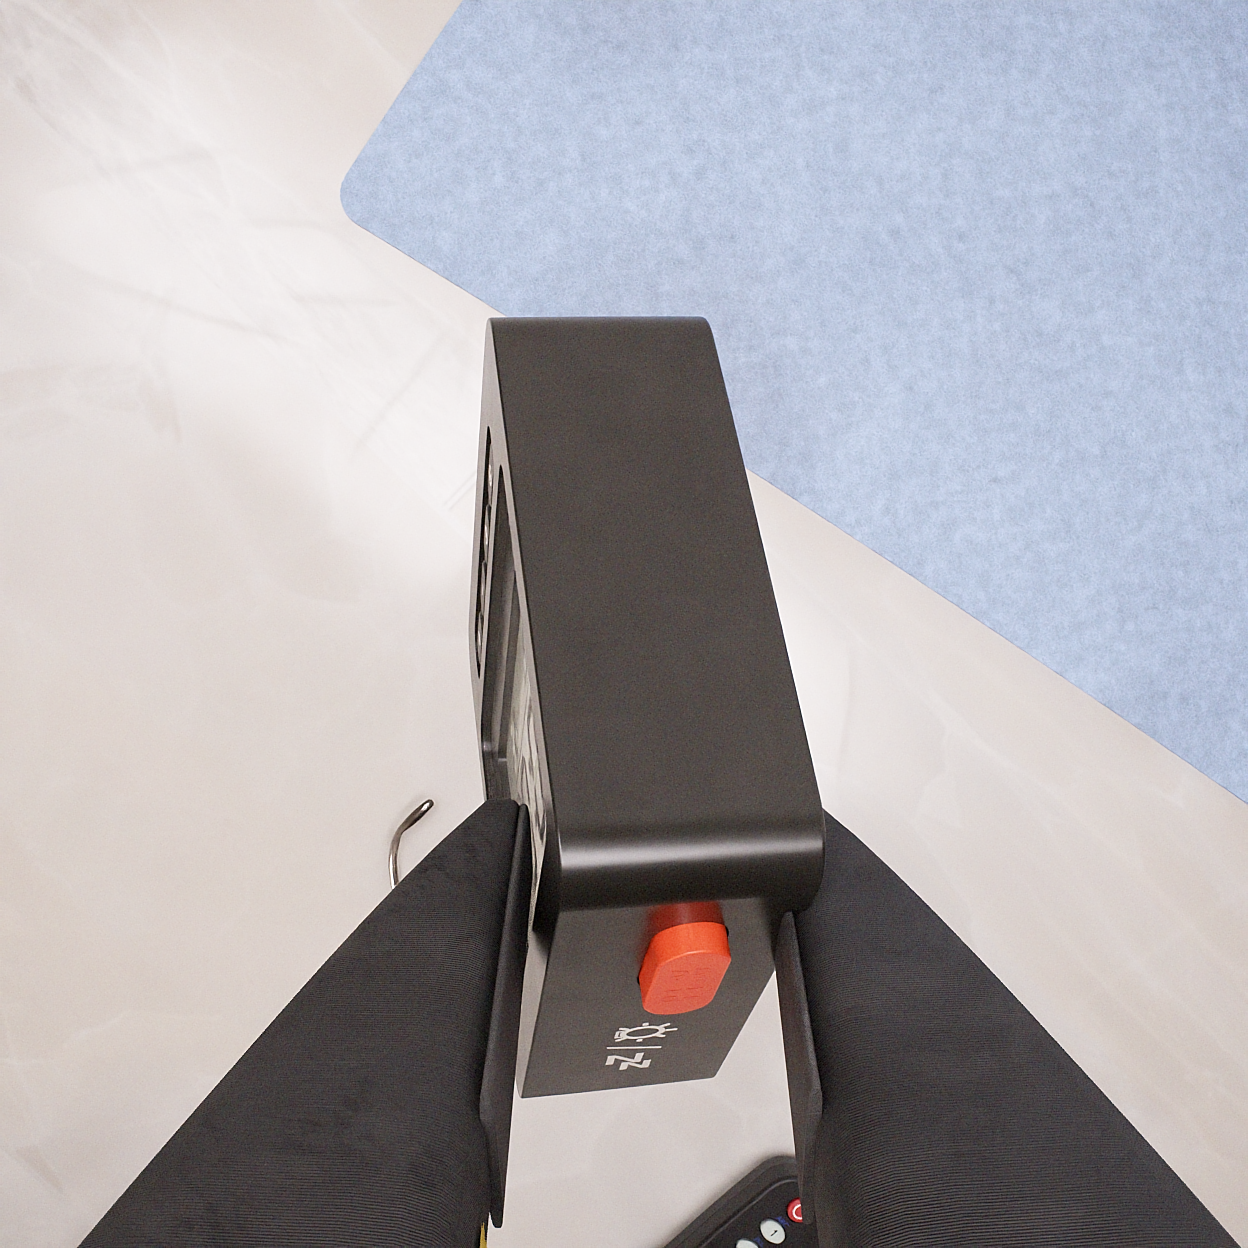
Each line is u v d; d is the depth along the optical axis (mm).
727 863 159
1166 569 490
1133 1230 117
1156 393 484
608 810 157
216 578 473
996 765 496
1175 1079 513
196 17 455
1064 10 470
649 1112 500
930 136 471
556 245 467
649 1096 499
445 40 458
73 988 482
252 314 466
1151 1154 127
